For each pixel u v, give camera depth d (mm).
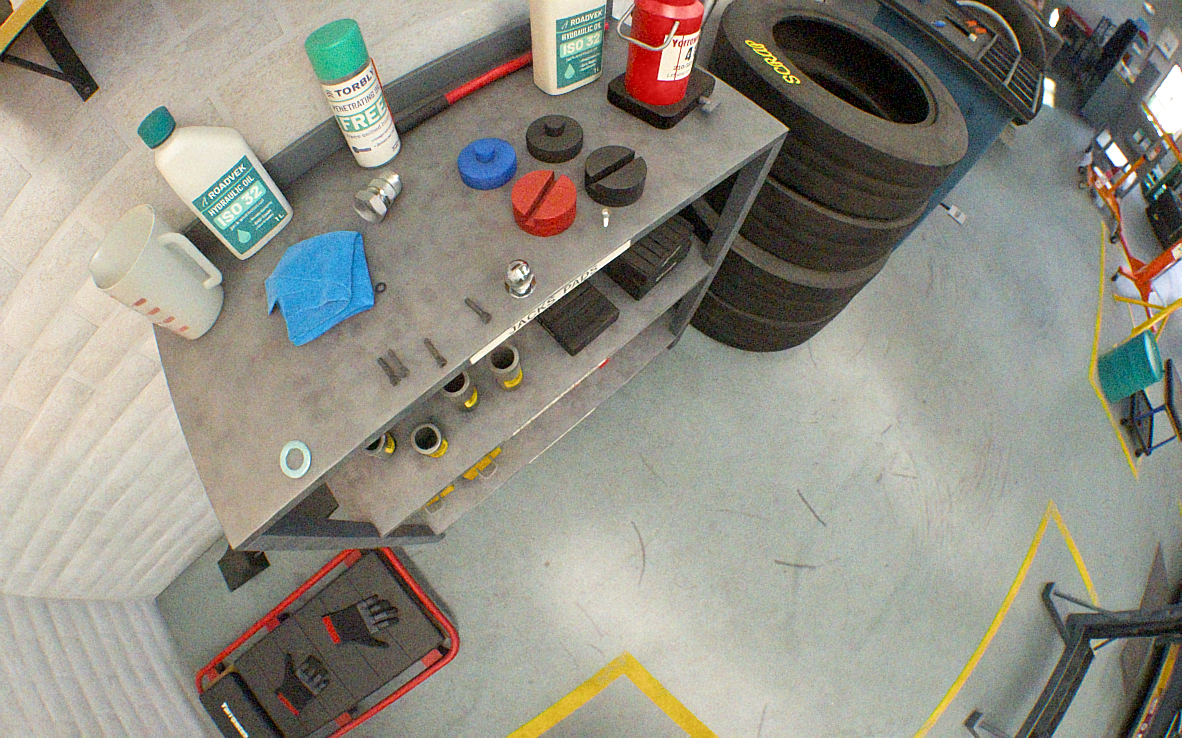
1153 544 974
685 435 1287
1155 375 985
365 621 963
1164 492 1080
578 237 510
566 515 1203
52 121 222
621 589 1131
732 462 1259
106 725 439
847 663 1024
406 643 959
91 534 626
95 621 672
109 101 278
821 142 674
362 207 508
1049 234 1695
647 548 1172
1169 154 2588
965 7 1007
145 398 604
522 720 986
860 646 1042
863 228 806
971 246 1595
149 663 777
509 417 821
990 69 765
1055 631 945
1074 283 1580
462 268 493
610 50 650
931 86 719
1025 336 1437
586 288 872
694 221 1069
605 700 1013
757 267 998
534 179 498
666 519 1201
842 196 749
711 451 1270
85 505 577
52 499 481
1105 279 1626
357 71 413
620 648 1070
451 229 512
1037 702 744
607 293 914
